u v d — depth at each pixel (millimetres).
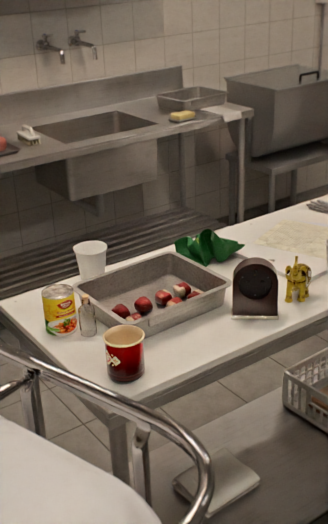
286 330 1639
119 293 1817
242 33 4228
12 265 3666
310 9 4480
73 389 992
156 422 895
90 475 873
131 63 3853
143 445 915
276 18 4342
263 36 4330
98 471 897
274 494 2106
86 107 3762
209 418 2762
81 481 855
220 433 2371
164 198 4303
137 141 3275
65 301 1605
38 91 3572
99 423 2762
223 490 2077
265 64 4415
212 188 4504
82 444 2652
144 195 4206
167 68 3978
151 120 3490
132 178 3442
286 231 2109
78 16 3582
